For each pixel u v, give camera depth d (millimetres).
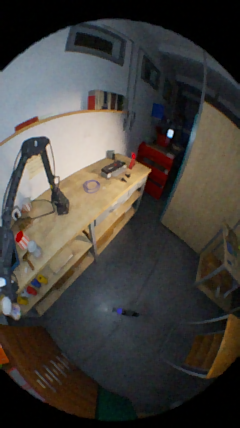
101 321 1032
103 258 1533
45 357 367
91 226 903
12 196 301
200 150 909
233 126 346
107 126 1170
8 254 253
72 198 907
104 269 1440
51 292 1014
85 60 364
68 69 360
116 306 1162
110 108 827
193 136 881
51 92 438
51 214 784
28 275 485
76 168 1174
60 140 817
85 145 1095
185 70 807
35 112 456
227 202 876
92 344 834
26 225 674
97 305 1148
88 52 292
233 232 866
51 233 686
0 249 235
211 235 1276
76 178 1094
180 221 1661
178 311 1090
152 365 635
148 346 832
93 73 540
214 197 1029
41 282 714
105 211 943
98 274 1390
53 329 845
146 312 1121
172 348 755
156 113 1643
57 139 785
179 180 1349
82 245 1077
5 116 244
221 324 701
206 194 1115
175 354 679
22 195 742
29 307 606
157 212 2184
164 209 1843
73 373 410
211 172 925
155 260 1570
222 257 1191
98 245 1399
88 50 259
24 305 583
